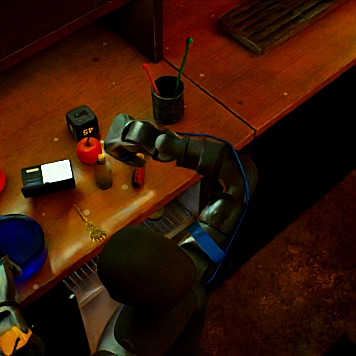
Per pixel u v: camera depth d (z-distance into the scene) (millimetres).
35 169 1452
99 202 1416
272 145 1756
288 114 1699
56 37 1367
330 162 2246
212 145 1129
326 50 1735
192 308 1039
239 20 1766
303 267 2362
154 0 1520
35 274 1303
